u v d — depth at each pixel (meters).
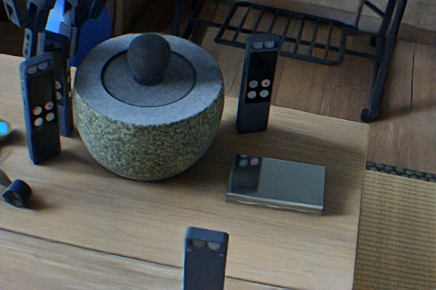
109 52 0.713
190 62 0.733
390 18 2.175
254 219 0.742
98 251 0.668
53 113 0.689
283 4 2.240
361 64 2.188
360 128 0.877
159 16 2.117
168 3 2.172
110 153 0.677
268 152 0.812
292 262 0.717
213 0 2.228
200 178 0.761
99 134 0.663
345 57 2.193
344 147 0.848
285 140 0.831
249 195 0.744
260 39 0.741
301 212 0.760
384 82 1.969
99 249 0.667
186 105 0.688
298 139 0.838
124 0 1.897
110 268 0.656
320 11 2.257
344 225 0.767
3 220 0.656
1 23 1.925
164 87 0.700
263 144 0.818
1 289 0.605
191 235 0.552
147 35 0.678
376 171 1.885
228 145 0.804
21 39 1.900
